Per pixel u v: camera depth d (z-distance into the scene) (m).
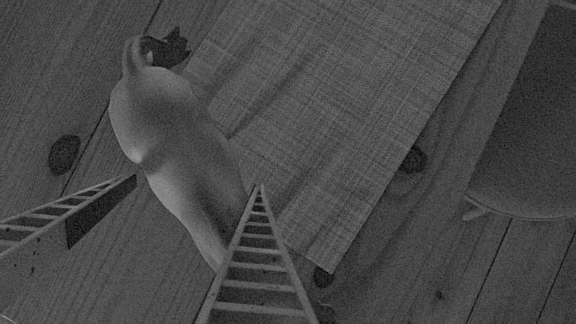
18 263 0.130
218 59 0.342
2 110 0.355
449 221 0.315
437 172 0.320
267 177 0.328
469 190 0.576
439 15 0.332
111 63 0.352
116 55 0.352
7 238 0.143
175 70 0.347
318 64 0.335
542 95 0.571
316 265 0.320
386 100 0.327
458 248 1.030
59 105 0.352
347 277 0.317
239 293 0.118
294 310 0.108
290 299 0.118
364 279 0.316
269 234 0.162
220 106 0.338
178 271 0.328
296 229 0.322
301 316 0.106
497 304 1.008
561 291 1.000
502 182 0.564
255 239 0.150
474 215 0.944
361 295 0.314
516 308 1.003
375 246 0.318
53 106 0.352
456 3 0.332
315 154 0.327
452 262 1.027
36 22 0.362
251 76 0.339
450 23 0.330
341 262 0.318
